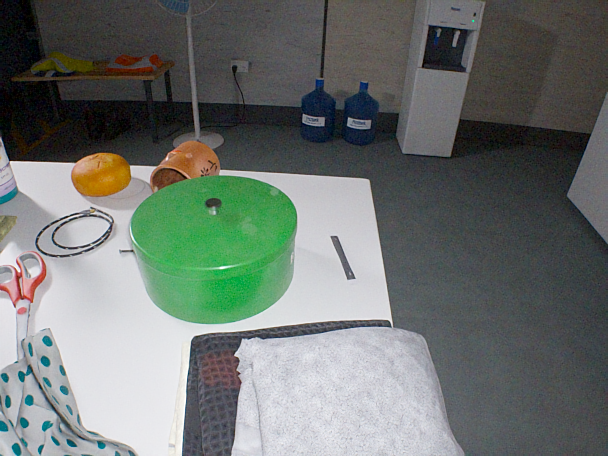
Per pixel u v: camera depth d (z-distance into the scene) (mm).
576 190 2086
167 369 407
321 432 302
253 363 334
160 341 436
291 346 349
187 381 370
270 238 452
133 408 368
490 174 2436
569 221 2039
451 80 2286
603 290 1599
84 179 646
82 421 351
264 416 304
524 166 2565
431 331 1405
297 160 2458
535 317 1468
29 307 453
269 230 464
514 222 2004
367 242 600
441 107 2383
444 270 1678
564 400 1172
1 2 3182
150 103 2437
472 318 1460
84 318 455
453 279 1634
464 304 1518
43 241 567
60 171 744
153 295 466
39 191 682
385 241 1828
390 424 315
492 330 1413
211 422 322
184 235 448
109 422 354
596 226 1899
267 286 461
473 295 1560
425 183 2294
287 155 2509
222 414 328
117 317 460
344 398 322
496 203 2151
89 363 405
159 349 427
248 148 2572
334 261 562
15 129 2769
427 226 1940
